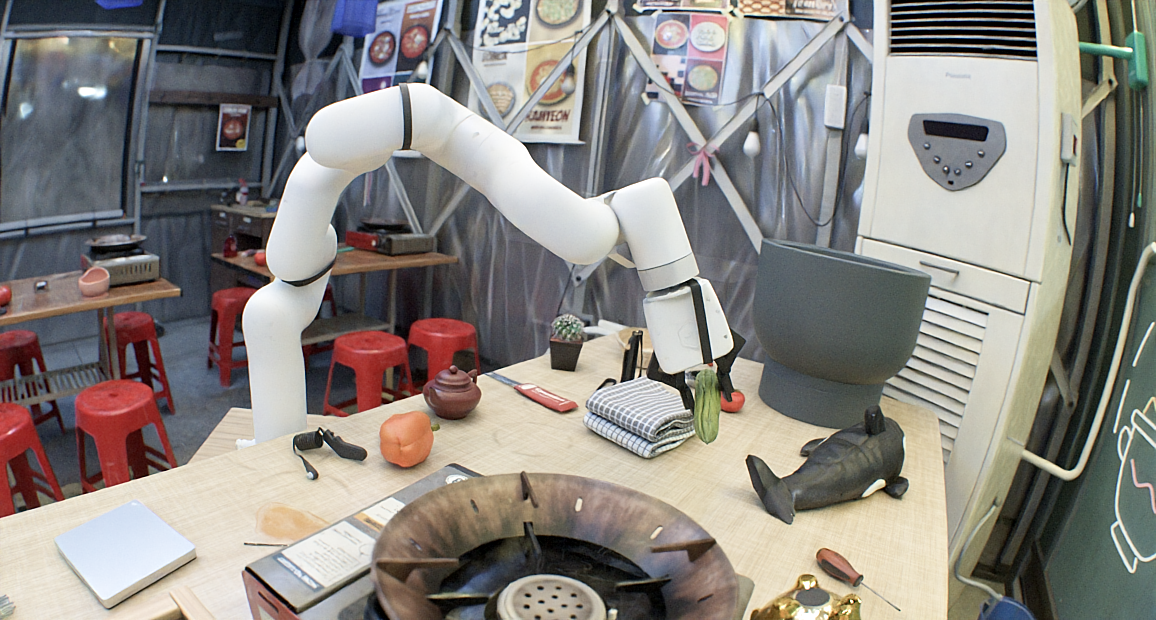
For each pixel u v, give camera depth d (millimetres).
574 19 2345
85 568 397
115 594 385
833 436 862
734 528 717
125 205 3002
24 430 1069
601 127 2301
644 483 824
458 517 475
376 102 652
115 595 385
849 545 675
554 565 494
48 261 2596
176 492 604
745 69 3279
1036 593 1255
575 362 1281
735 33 3262
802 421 1118
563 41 2390
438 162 740
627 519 500
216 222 3445
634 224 700
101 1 1285
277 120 5276
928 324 1307
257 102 3621
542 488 523
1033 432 2769
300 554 431
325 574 413
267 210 3179
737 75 3317
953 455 1208
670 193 701
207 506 595
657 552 424
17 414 1104
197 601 367
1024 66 932
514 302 4585
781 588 588
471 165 714
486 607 455
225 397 2571
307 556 430
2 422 1032
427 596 384
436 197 2914
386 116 650
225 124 3422
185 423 2223
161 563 453
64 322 2780
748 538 694
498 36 2581
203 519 568
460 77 3140
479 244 4703
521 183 672
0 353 1476
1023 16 970
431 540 441
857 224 3067
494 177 704
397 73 3006
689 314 722
